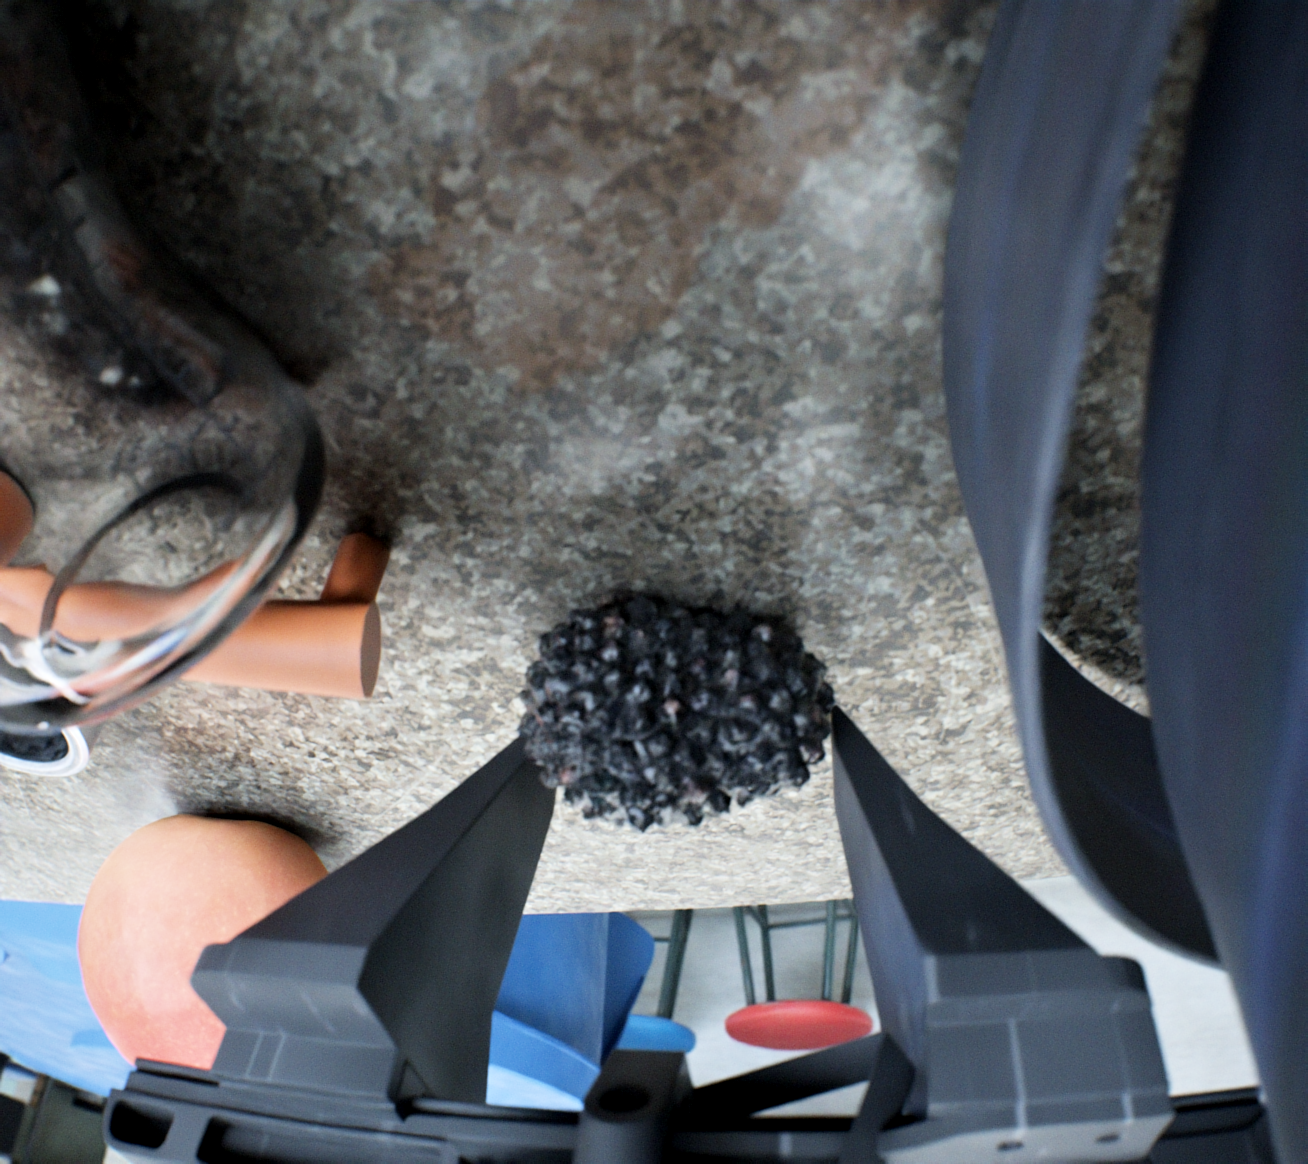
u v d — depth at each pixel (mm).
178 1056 212
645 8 100
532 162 115
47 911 483
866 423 144
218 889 221
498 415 147
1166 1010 1992
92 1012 595
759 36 102
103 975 211
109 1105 126
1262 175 53
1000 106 84
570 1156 110
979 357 91
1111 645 180
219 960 119
